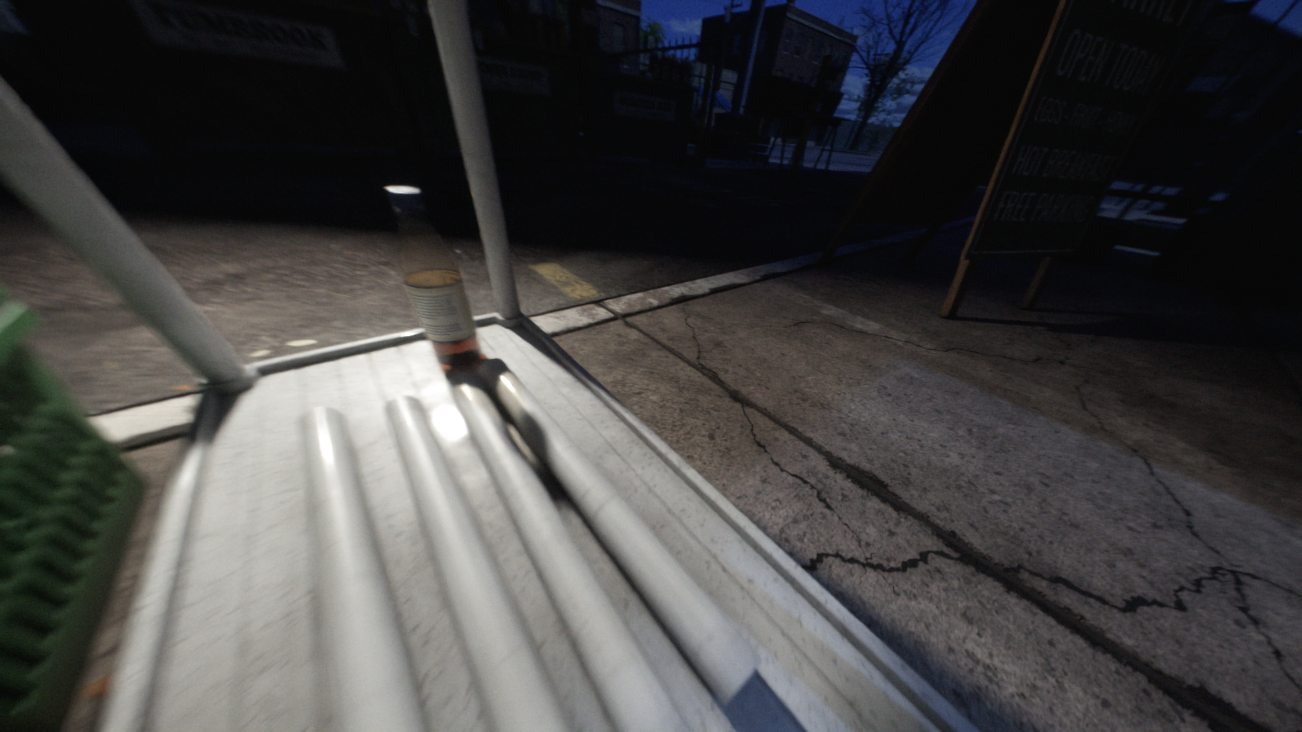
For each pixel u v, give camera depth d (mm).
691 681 228
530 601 257
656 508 328
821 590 268
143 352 592
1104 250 1715
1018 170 823
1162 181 2854
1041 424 625
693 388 631
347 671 190
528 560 280
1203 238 1536
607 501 288
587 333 764
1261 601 390
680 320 854
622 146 3796
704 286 1056
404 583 260
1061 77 748
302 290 825
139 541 349
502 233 499
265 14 2045
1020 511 465
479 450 336
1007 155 792
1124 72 799
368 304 794
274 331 675
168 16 1866
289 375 441
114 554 325
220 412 382
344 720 177
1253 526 475
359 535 254
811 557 390
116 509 343
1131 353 903
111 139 2556
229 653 220
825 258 1310
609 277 1054
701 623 222
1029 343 904
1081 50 735
